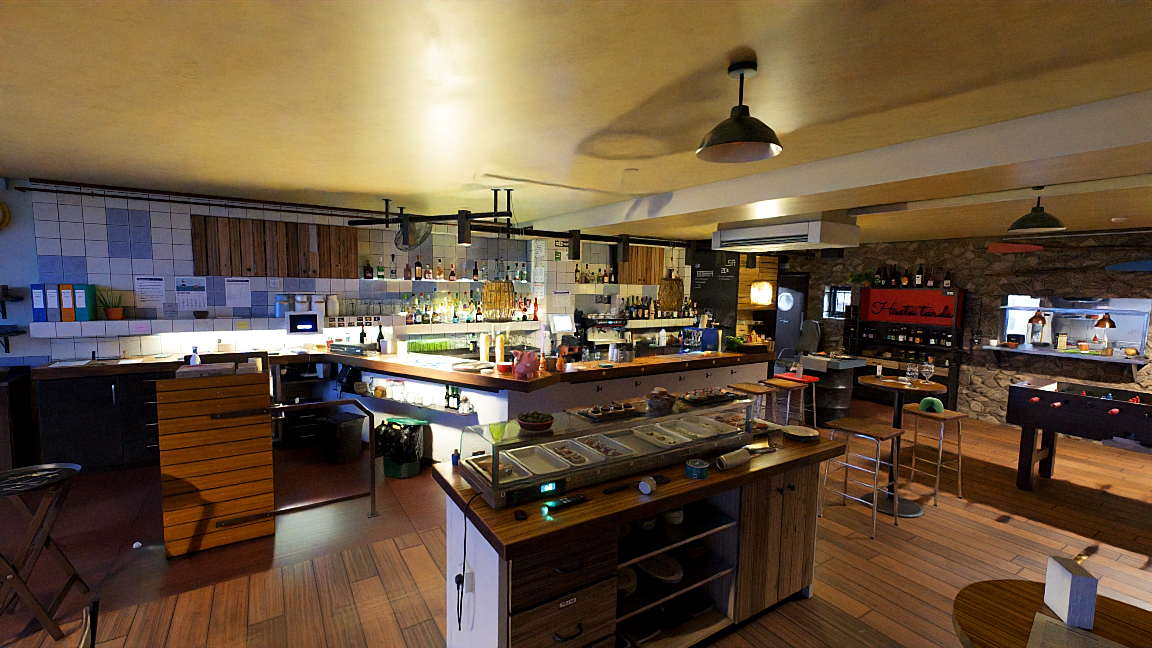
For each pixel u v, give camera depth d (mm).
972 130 2414
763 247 5052
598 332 7047
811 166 3107
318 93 2118
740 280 7546
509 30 1549
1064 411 4247
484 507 1873
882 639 2564
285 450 5142
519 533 1686
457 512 2094
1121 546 3581
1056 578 1184
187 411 3127
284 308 5102
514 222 6577
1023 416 4471
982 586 1284
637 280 7583
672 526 2387
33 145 3147
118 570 3037
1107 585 3101
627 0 1373
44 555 3192
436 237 6306
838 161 2963
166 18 1537
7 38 1709
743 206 3635
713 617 2519
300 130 2659
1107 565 3327
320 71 1892
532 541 1667
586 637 1964
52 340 4520
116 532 3478
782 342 9551
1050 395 4317
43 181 4287
